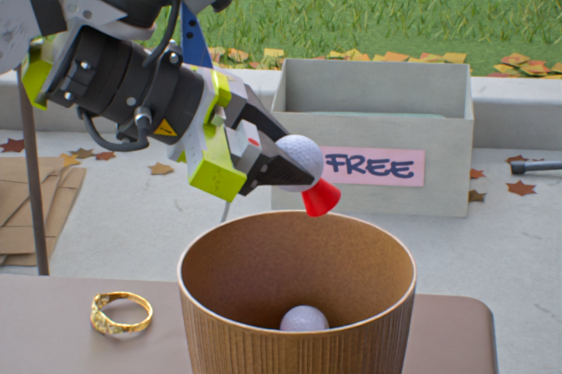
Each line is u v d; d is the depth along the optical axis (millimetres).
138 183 3068
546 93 3207
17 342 1232
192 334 1011
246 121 965
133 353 1215
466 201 2900
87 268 2726
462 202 2902
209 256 1091
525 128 3206
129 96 887
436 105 3141
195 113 904
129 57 888
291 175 934
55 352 1217
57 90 876
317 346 957
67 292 1309
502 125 3208
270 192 3027
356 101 3156
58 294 1306
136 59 889
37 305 1288
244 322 1140
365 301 1122
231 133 911
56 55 879
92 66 870
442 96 3129
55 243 2819
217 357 991
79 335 1241
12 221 2851
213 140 885
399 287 1076
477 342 1230
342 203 2931
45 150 3227
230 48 3817
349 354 970
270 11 4115
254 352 966
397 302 1082
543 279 2684
